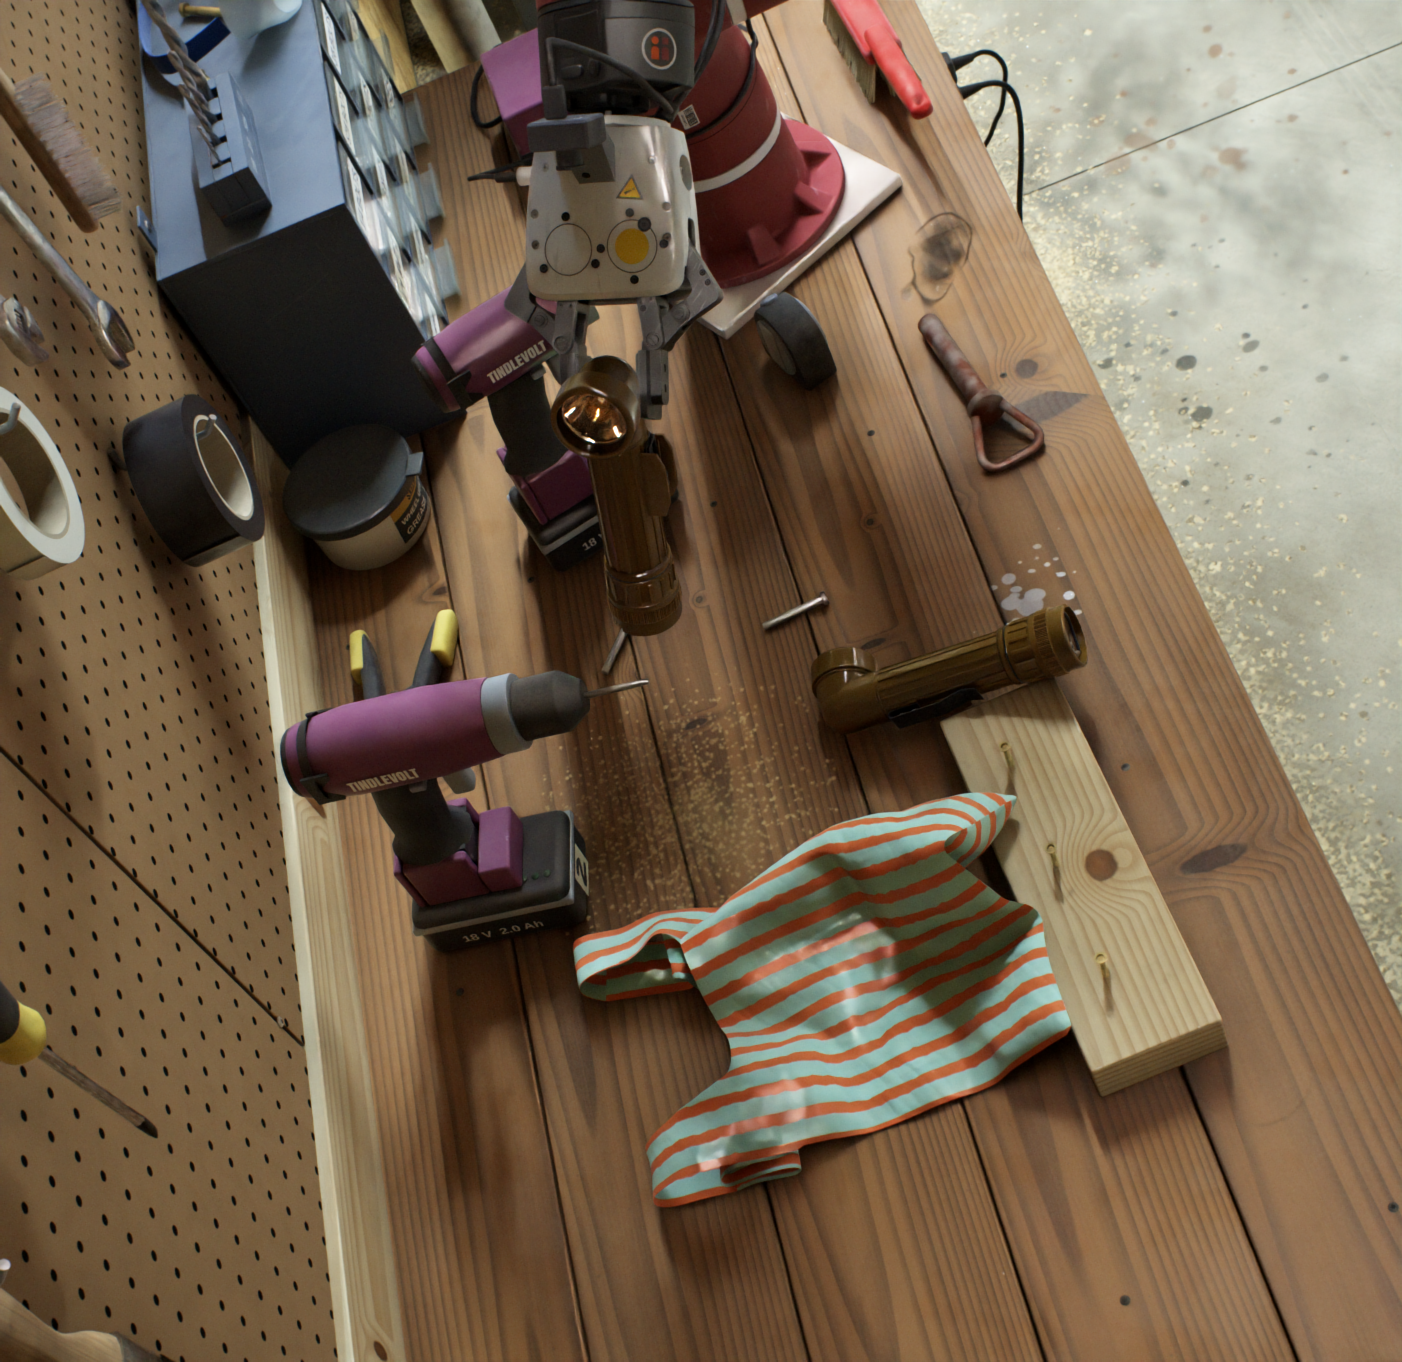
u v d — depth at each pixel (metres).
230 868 1.483
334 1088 1.506
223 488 1.619
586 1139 1.505
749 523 1.781
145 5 1.757
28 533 1.226
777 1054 1.471
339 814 1.742
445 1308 1.466
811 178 1.961
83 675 1.358
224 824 1.503
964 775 1.531
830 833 1.511
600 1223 1.465
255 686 1.677
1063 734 1.524
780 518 1.774
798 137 1.999
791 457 1.808
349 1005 1.600
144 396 1.671
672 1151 1.444
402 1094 1.573
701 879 1.597
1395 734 2.511
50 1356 0.951
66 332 1.554
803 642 1.693
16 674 1.262
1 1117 1.060
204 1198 1.252
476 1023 1.588
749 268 1.920
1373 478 2.724
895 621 1.676
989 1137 1.413
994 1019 1.430
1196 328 2.956
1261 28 3.250
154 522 1.535
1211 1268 1.320
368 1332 1.404
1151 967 1.403
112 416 1.584
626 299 1.342
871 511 1.747
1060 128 3.264
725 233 1.920
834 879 1.511
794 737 1.644
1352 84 3.125
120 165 1.830
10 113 1.513
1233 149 3.123
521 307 1.328
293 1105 1.438
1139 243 3.079
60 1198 1.088
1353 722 2.538
